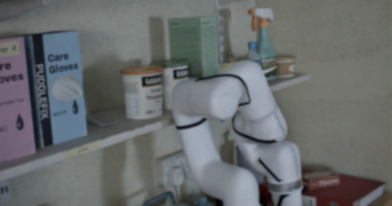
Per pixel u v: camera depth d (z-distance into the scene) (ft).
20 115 3.563
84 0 4.757
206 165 4.380
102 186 5.034
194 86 4.057
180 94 4.141
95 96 4.912
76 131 3.998
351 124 6.468
